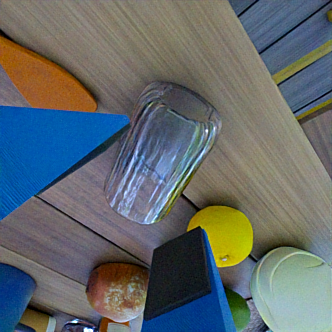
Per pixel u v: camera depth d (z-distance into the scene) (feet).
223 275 1.271
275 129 0.718
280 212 0.947
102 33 0.574
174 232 1.053
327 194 0.877
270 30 2.680
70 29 0.571
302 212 0.942
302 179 0.837
